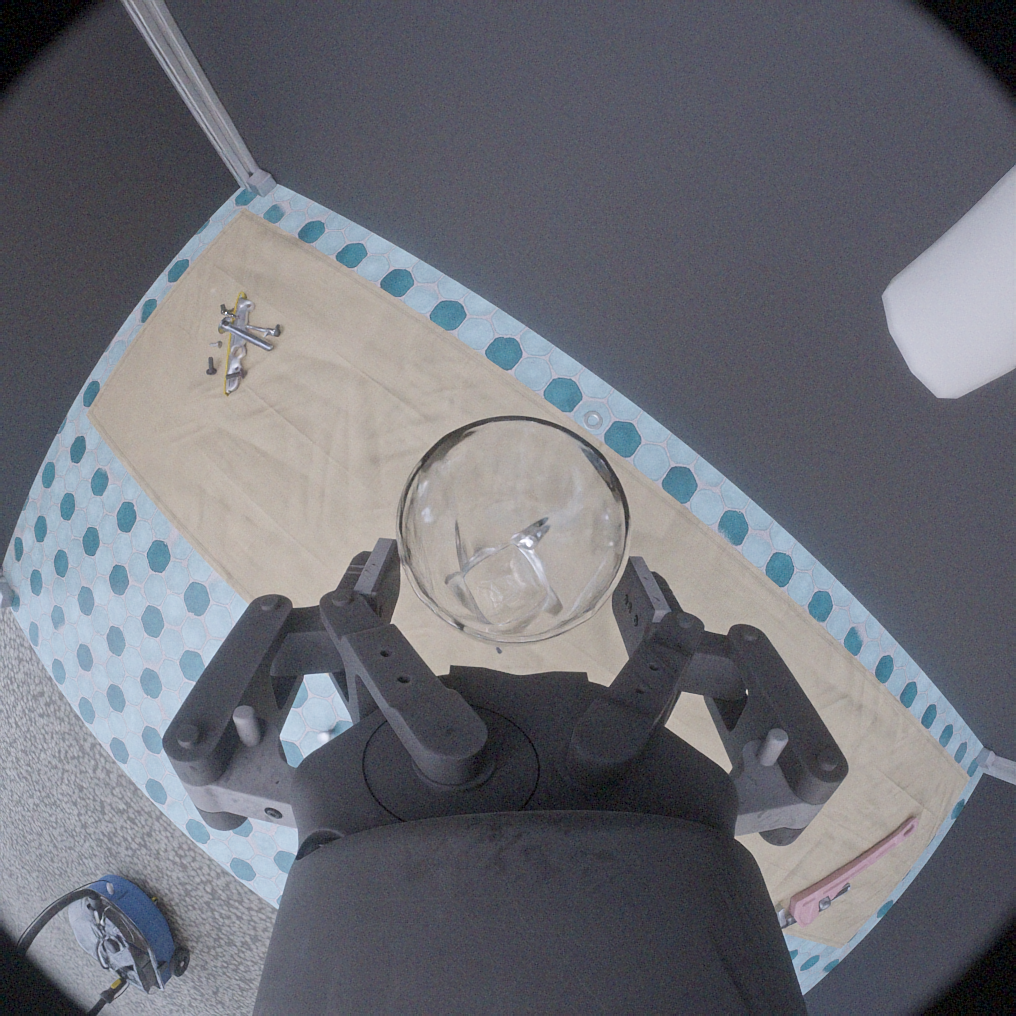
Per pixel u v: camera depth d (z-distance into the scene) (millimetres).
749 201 186
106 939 752
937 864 406
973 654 330
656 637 119
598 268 327
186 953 1073
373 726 86
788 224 181
